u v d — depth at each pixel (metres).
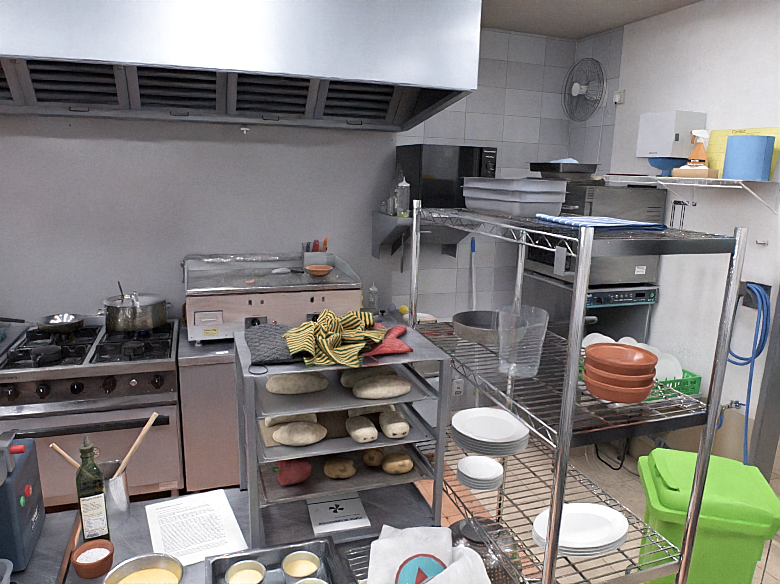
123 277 3.292
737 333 2.859
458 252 3.995
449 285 4.027
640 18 3.340
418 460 1.512
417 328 1.739
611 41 3.622
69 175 3.084
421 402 3.238
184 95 2.934
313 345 1.287
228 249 3.460
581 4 3.122
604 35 3.680
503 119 3.891
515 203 1.363
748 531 1.853
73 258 3.180
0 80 2.640
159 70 2.790
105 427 2.573
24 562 1.216
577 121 3.992
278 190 3.485
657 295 3.325
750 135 2.466
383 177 3.691
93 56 2.078
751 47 2.700
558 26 3.612
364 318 1.488
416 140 3.714
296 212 3.551
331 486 1.391
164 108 2.971
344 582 1.170
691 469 2.069
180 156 3.256
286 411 1.299
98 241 3.206
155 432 2.723
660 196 3.190
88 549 1.281
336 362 1.291
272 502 1.299
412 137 3.700
